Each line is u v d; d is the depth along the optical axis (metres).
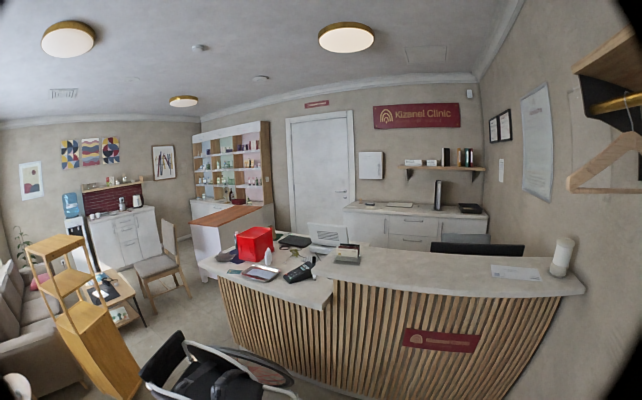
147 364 0.621
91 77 1.398
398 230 2.475
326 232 1.410
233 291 1.390
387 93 2.703
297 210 3.639
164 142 3.814
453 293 0.618
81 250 2.159
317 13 1.273
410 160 2.549
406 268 0.809
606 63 0.119
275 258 1.434
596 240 0.346
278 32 1.519
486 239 1.447
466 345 0.718
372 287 0.914
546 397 0.281
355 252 0.888
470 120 2.258
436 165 2.437
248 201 3.735
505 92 1.306
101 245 2.401
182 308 2.083
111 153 2.871
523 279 0.550
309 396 1.138
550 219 0.734
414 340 0.840
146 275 1.867
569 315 0.400
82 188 2.352
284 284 1.114
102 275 1.764
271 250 1.512
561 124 0.597
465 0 0.879
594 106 0.204
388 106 2.696
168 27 1.140
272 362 1.003
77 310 0.813
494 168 1.834
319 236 1.453
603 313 0.207
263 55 1.934
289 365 1.279
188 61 1.781
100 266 2.403
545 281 0.489
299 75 2.593
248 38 1.562
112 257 2.547
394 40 1.630
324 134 3.219
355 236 2.743
